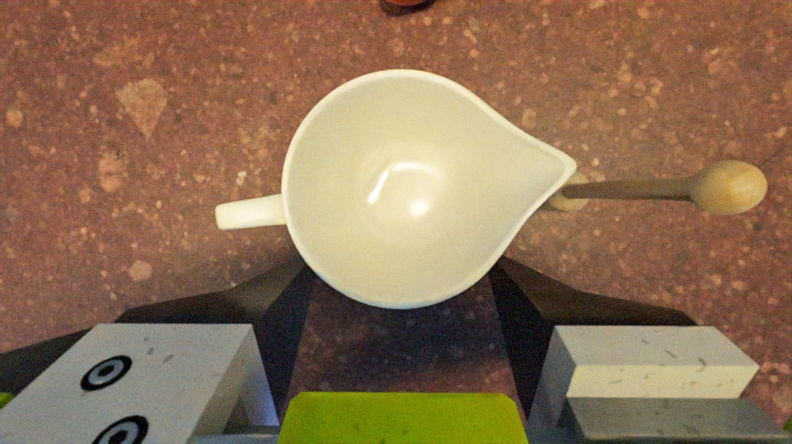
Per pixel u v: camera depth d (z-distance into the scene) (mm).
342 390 195
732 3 165
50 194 204
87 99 198
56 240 205
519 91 176
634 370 68
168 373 66
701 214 172
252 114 190
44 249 206
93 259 204
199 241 197
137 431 56
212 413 62
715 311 174
